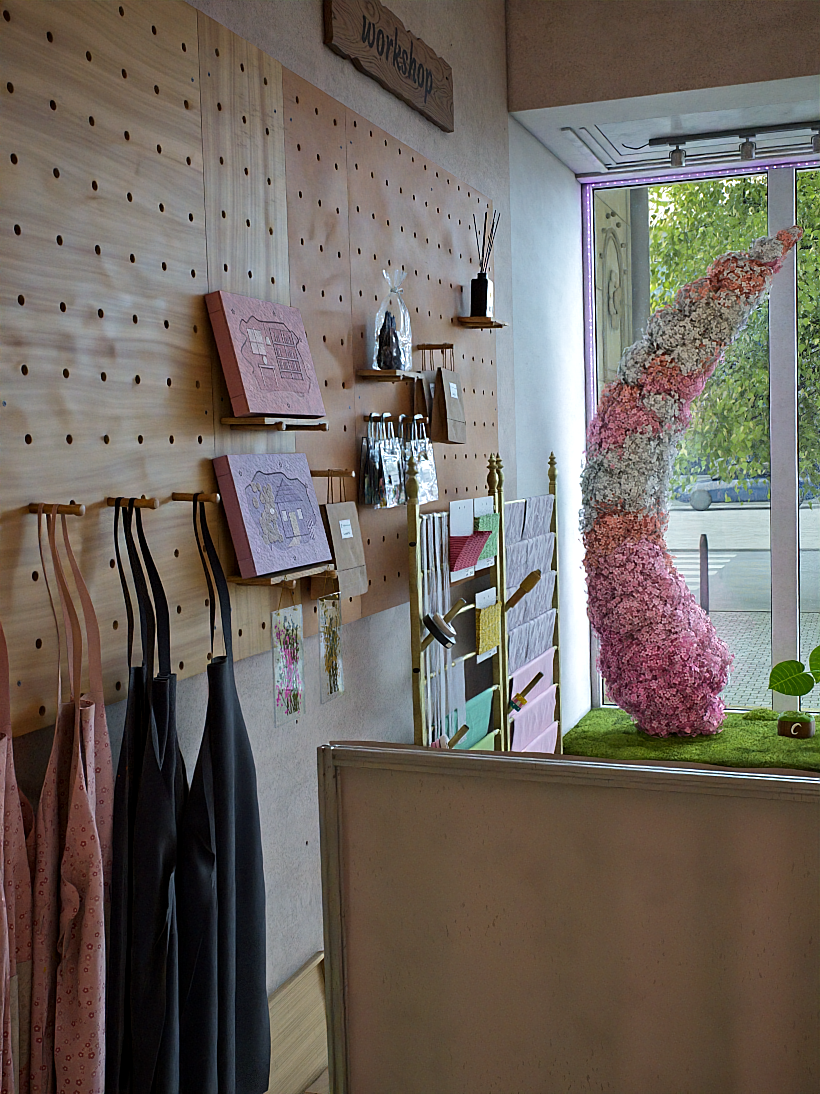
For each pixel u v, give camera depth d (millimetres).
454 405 3523
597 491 5171
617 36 4421
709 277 5074
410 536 3217
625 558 5146
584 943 1371
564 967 1386
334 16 3022
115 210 2114
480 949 1415
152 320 2223
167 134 2272
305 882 2909
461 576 3573
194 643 2358
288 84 2748
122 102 2134
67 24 1987
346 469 3055
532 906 1397
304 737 2907
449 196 3806
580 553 5701
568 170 5497
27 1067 1800
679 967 1339
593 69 4458
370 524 3194
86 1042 1809
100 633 2069
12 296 1858
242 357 2407
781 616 5581
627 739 5232
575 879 1370
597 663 5422
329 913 1450
